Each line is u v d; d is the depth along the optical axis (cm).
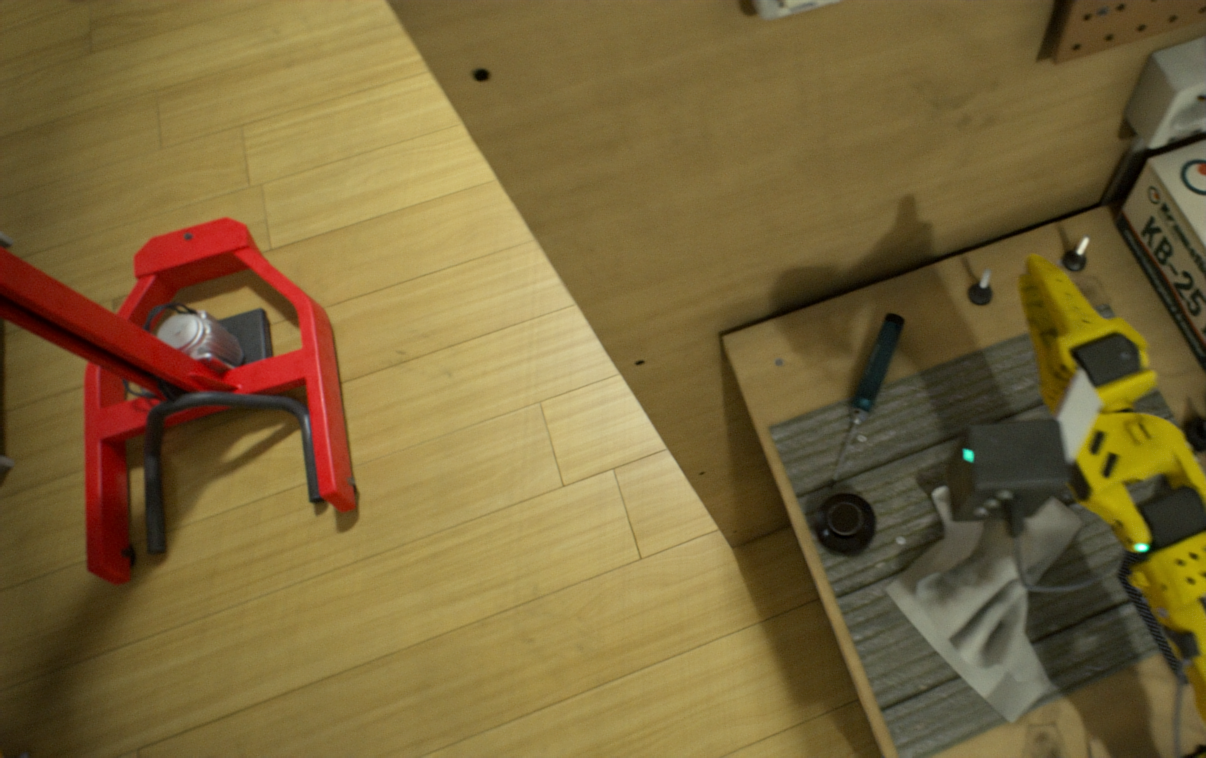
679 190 55.0
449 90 40.9
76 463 154.5
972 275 76.2
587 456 157.9
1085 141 69.8
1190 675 40.4
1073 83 61.5
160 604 145.0
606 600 147.6
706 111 49.3
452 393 162.2
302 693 140.0
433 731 138.3
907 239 73.2
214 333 151.3
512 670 142.5
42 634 142.2
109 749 135.4
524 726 139.1
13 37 195.6
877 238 71.0
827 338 73.4
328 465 147.0
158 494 149.9
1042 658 63.1
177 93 189.5
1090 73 61.2
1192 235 67.5
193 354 148.1
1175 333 74.4
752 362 72.3
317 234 175.5
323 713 138.9
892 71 52.6
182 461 155.3
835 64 50.0
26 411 158.3
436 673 142.0
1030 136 65.8
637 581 149.1
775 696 142.1
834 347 73.0
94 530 141.2
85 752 135.1
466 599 146.9
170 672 140.6
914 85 54.7
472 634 144.7
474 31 38.5
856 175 61.4
